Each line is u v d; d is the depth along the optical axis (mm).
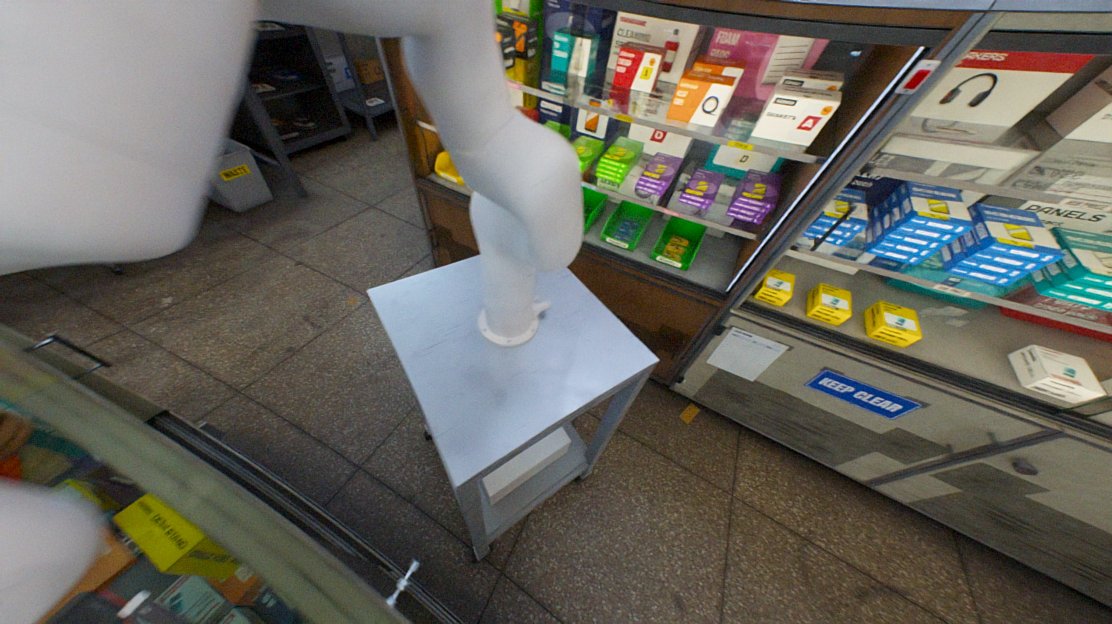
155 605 329
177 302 1706
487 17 280
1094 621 1224
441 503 1219
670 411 1502
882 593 1190
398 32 241
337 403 1426
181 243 173
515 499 1041
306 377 1493
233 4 163
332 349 1587
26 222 133
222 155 2178
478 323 692
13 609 153
